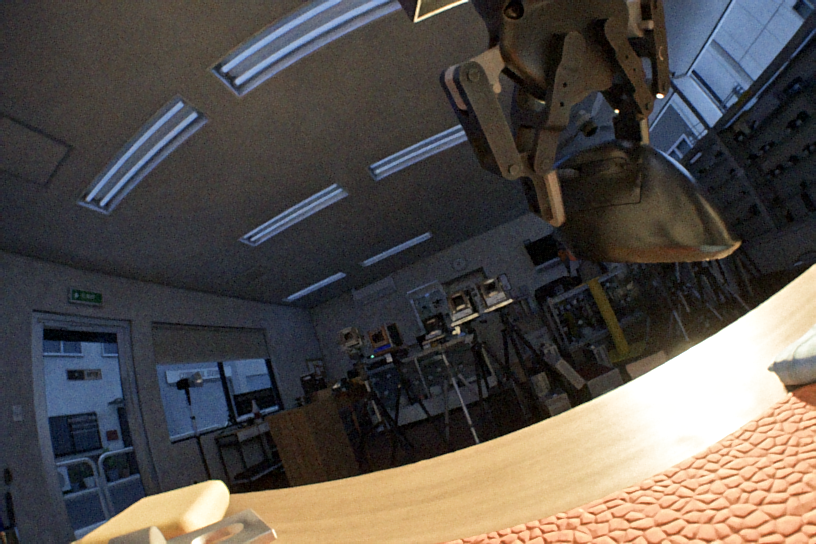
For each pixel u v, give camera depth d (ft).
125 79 3.221
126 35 2.667
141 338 7.684
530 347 7.377
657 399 0.360
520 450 0.423
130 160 4.762
